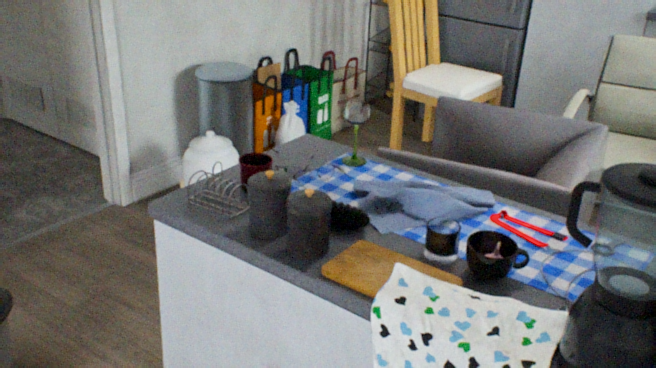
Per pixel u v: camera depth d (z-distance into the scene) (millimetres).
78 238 3447
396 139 4322
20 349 2751
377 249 1645
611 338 1233
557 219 1837
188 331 1917
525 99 4416
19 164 4124
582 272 1617
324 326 1589
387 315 1460
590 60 4117
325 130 4518
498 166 3049
